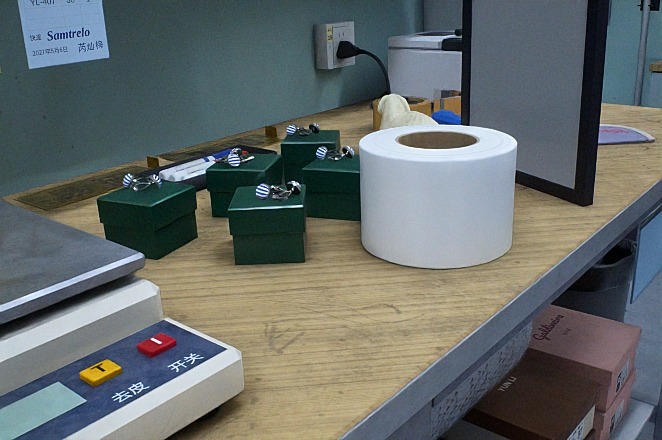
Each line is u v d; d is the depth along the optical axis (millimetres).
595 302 1623
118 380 402
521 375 1248
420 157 617
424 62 1342
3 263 462
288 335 537
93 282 444
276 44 1276
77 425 361
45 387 397
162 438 394
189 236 734
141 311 466
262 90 1271
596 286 1587
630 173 910
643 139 1059
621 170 925
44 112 957
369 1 1460
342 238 729
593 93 748
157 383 397
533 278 617
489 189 626
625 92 2689
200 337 447
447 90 1263
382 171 637
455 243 634
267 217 653
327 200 780
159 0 1065
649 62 2598
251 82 1246
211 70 1171
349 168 765
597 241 726
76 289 435
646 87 2632
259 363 500
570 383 1216
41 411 373
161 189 718
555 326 1412
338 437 419
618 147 1041
